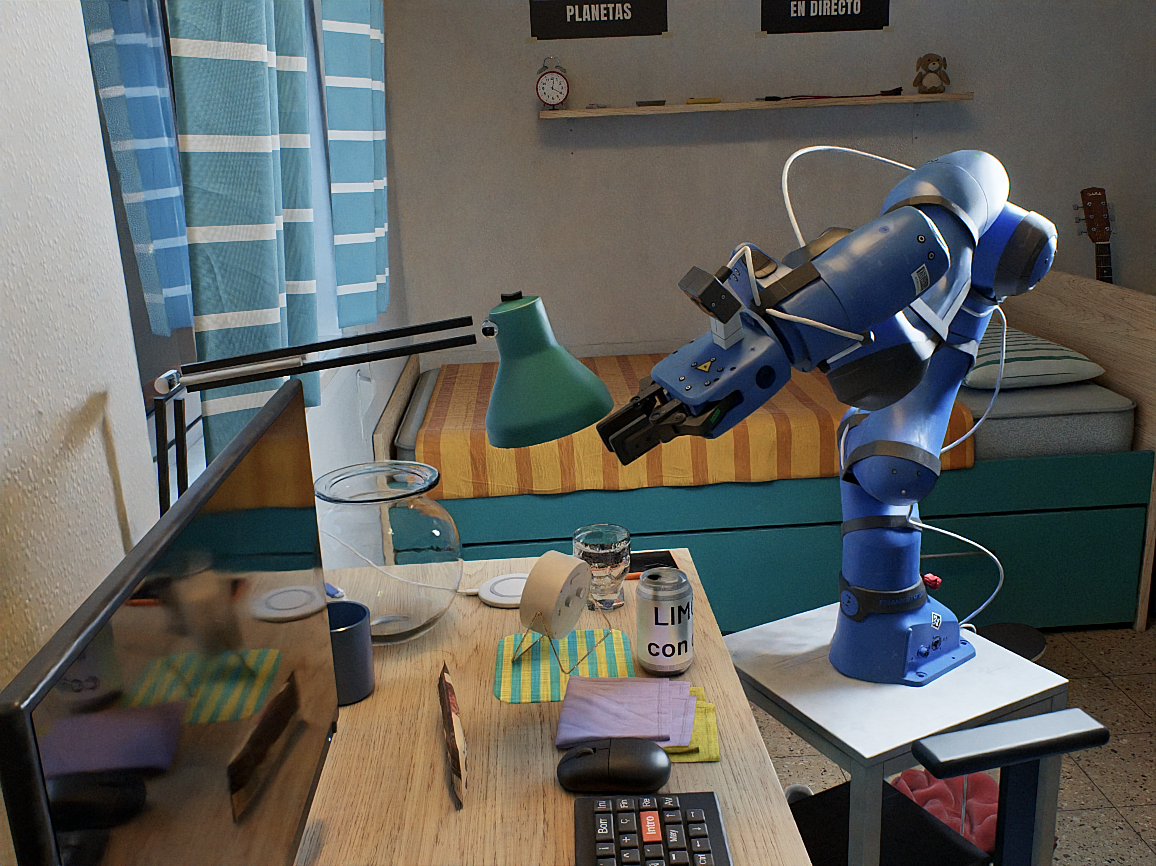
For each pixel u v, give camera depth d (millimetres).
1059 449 2743
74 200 965
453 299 3505
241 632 693
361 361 1024
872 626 1566
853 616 1579
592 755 1045
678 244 3496
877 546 1532
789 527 2738
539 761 1098
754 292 959
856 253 975
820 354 974
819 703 1525
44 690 420
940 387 1459
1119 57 3409
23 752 405
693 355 990
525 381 1002
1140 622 2854
